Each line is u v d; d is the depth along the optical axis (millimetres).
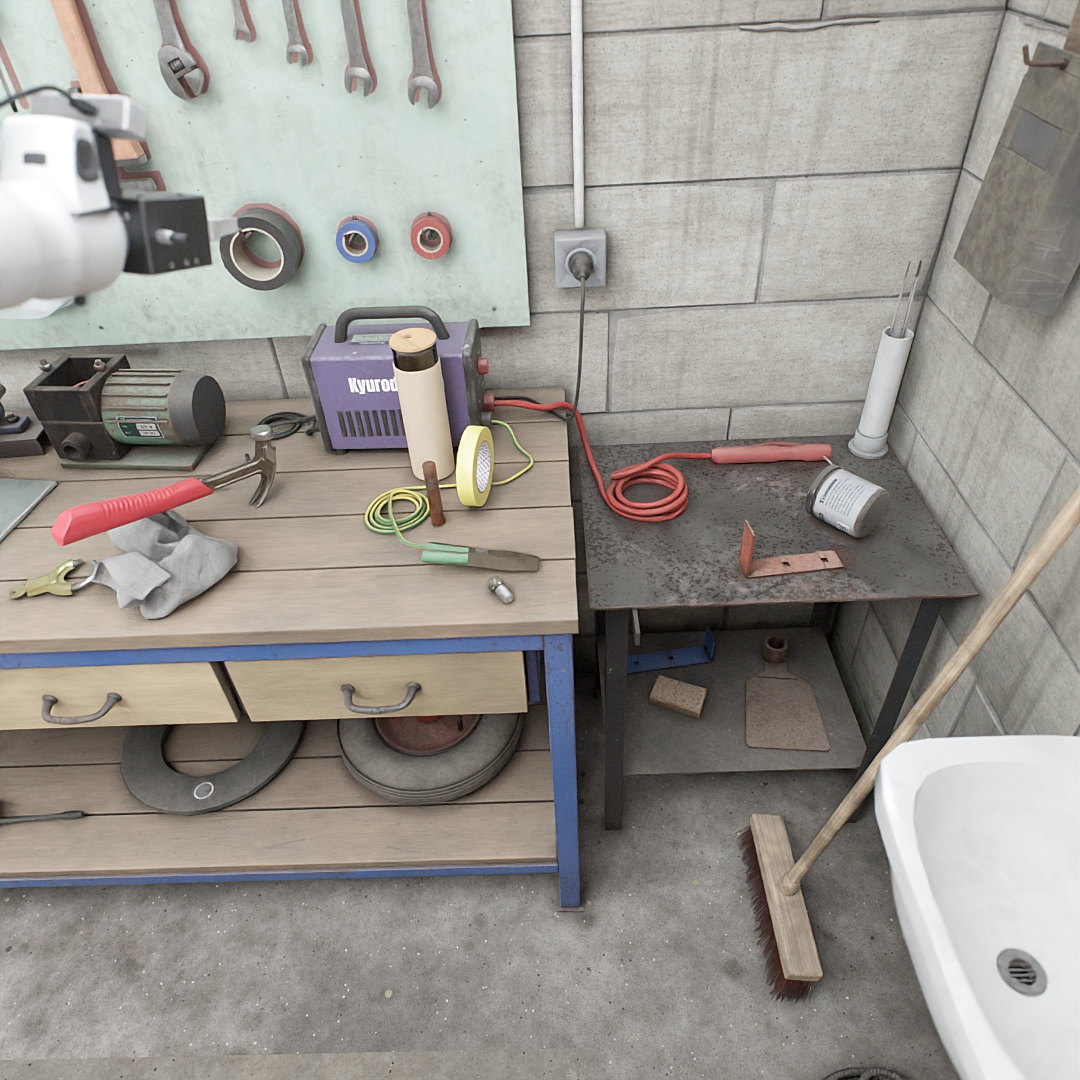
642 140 1236
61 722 1130
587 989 1489
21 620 1094
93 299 1359
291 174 1230
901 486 1435
